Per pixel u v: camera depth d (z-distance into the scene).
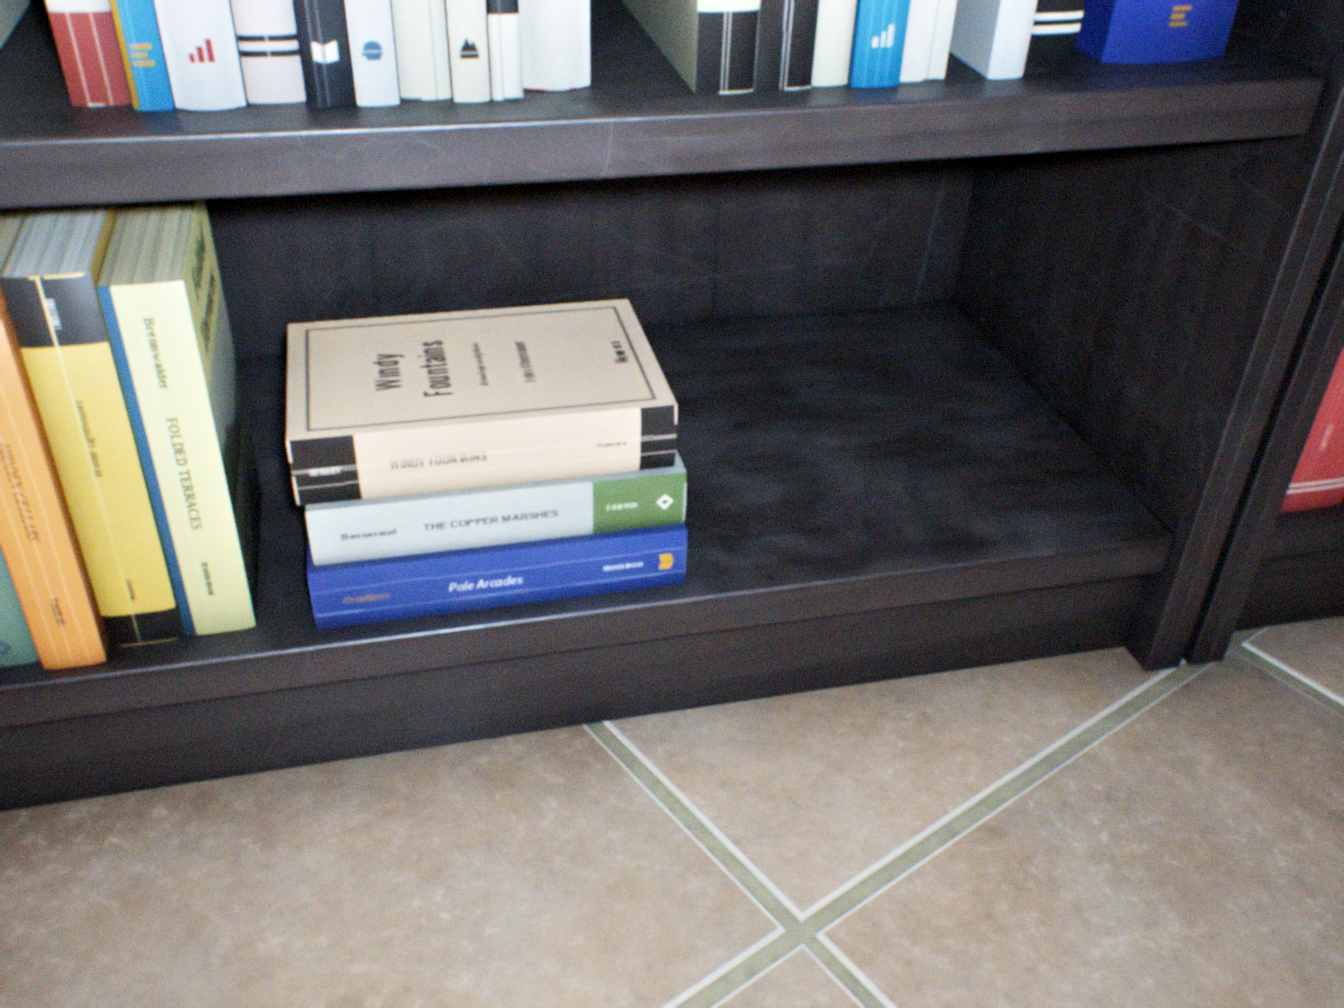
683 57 0.458
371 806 0.560
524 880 0.530
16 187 0.396
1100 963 0.507
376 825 0.552
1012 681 0.639
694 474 0.640
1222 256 0.554
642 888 0.528
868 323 0.784
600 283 0.751
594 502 0.535
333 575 0.520
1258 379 0.551
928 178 0.762
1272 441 0.574
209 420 0.476
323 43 0.412
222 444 0.496
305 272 0.706
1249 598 0.664
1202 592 0.622
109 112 0.412
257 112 0.417
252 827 0.549
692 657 0.596
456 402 0.519
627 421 0.521
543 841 0.547
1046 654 0.652
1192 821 0.568
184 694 0.524
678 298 0.769
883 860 0.545
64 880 0.524
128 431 0.470
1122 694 0.634
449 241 0.715
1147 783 0.586
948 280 0.807
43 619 0.496
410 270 0.719
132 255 0.460
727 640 0.595
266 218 0.684
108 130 0.398
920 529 0.607
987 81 0.471
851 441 0.670
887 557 0.588
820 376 0.727
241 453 0.552
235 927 0.508
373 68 0.420
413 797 0.565
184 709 0.543
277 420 0.670
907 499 0.627
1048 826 0.563
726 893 0.528
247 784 0.569
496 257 0.727
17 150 0.390
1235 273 0.547
